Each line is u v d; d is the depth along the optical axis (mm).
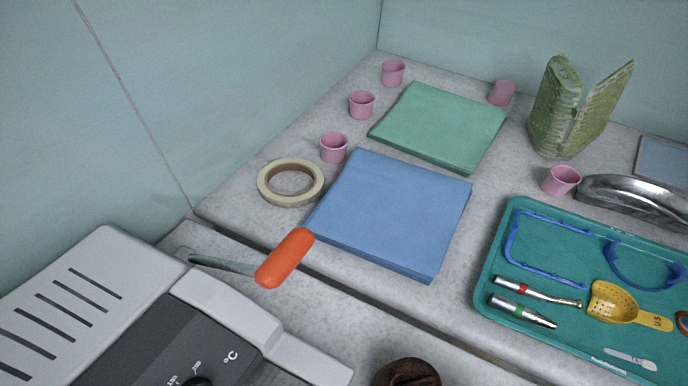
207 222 648
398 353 465
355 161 621
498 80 785
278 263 325
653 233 610
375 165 615
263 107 616
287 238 343
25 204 351
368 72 851
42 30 300
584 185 650
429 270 507
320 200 583
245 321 360
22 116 314
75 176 381
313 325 480
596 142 746
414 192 590
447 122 729
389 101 789
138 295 343
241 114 573
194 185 558
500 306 494
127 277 353
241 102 560
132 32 360
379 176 607
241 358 351
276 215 585
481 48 799
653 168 700
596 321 504
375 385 415
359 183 606
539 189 656
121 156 419
